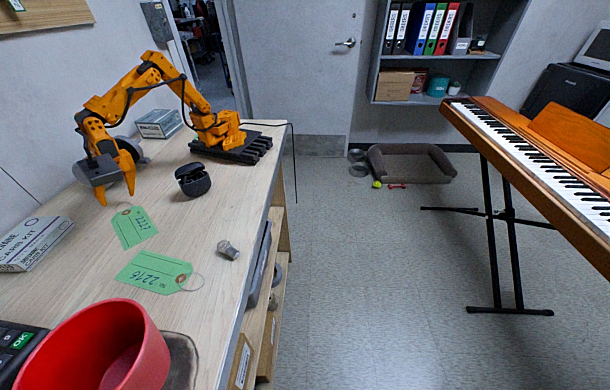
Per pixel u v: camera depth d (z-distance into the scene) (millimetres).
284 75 1839
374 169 2021
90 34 613
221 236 439
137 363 210
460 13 1617
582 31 1682
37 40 498
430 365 1025
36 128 500
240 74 1905
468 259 1430
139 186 557
